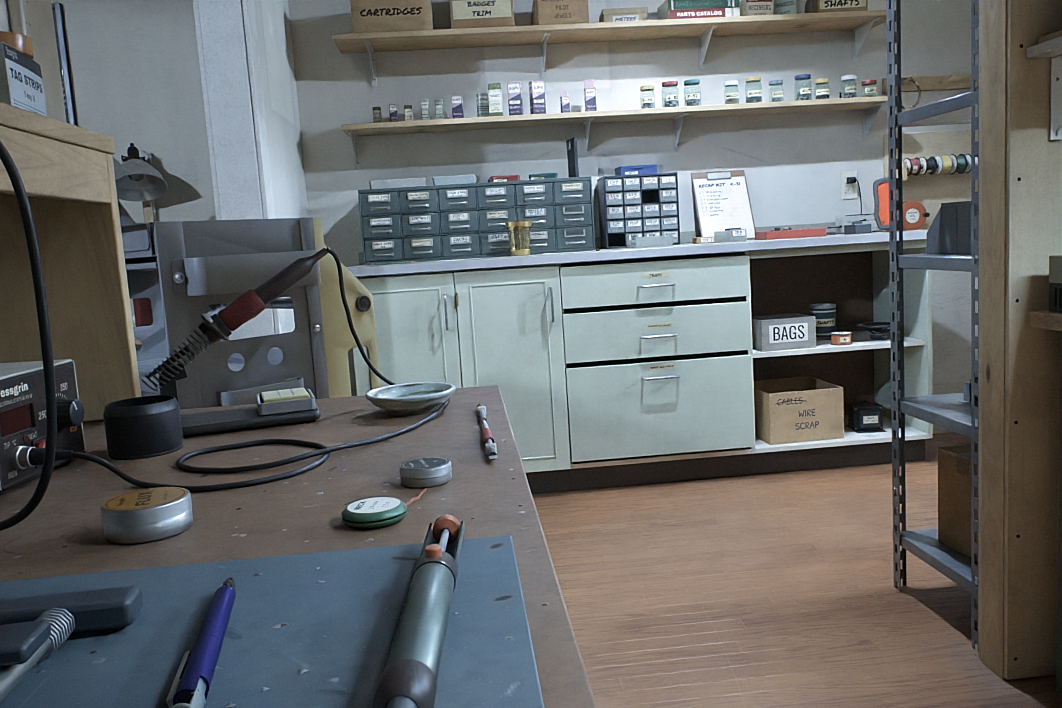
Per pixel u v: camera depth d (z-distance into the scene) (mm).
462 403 974
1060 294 1646
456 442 784
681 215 3659
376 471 699
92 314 994
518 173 3579
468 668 359
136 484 696
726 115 3596
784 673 1882
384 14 3245
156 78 3412
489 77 3523
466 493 621
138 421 794
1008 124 1652
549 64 3538
